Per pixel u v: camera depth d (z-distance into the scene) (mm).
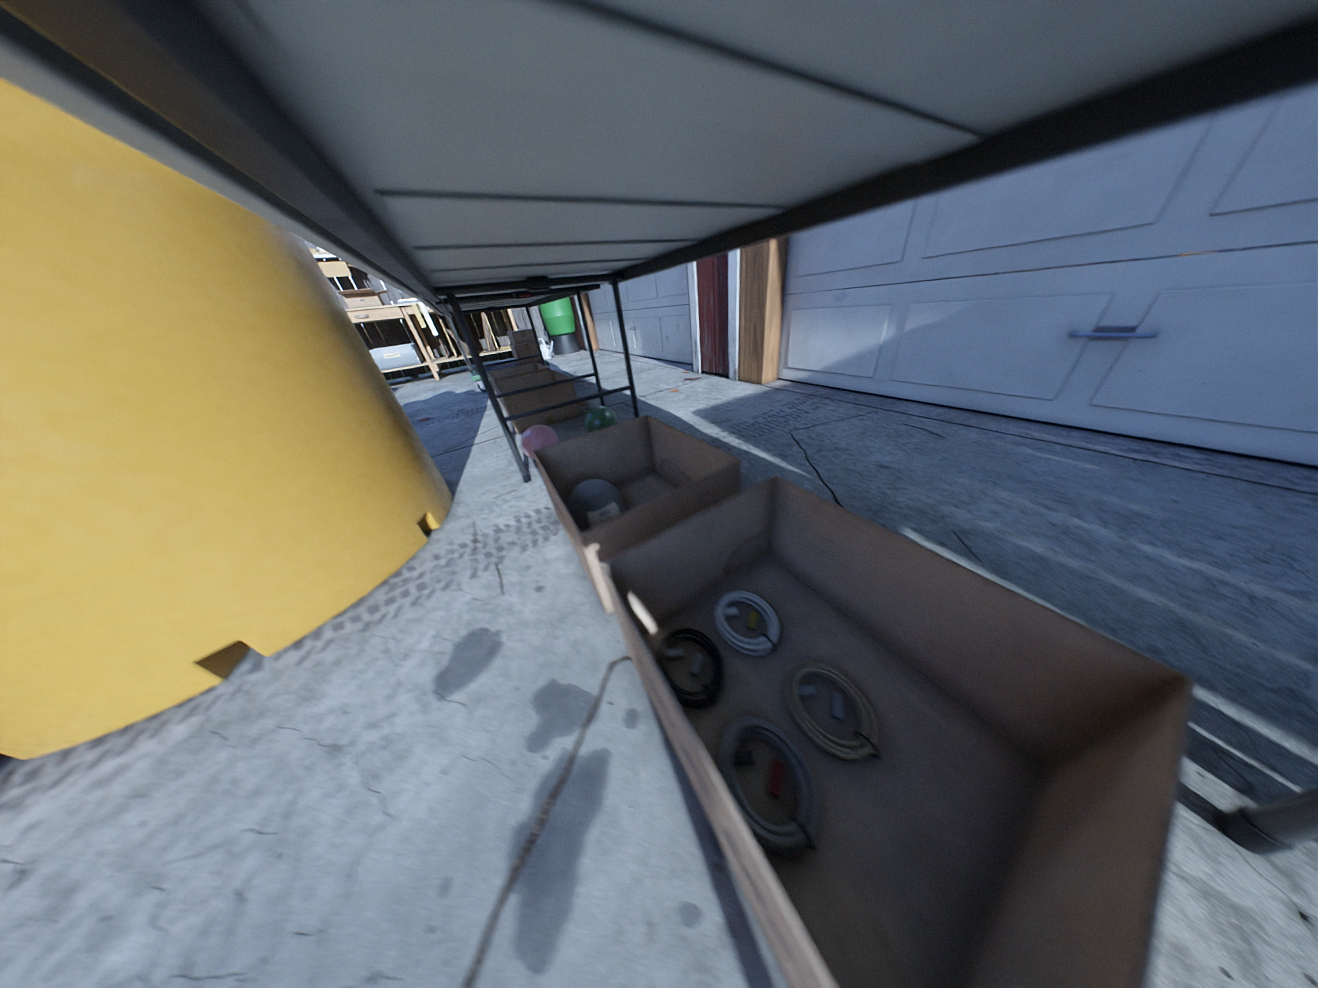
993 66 209
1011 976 224
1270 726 386
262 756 483
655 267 910
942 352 1291
